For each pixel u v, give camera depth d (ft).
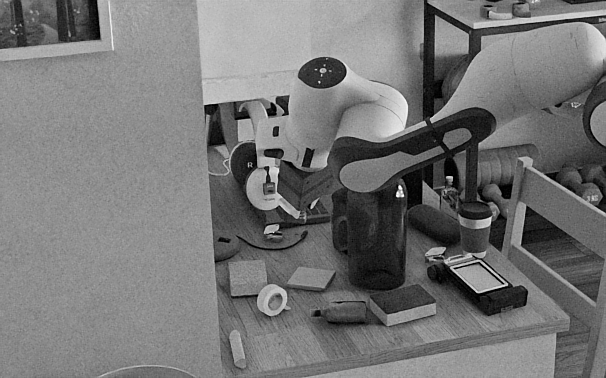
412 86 13.878
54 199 5.198
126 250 5.384
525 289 7.049
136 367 5.425
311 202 6.371
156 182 5.303
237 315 7.096
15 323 5.364
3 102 4.976
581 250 13.406
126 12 4.981
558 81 5.186
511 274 7.493
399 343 6.724
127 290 5.460
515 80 5.257
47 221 5.226
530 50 5.220
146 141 5.218
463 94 5.357
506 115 5.365
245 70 6.511
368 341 6.756
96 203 5.260
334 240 7.584
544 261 13.172
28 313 5.364
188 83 5.173
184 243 5.453
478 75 5.345
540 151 14.704
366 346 6.704
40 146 5.091
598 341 7.502
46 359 5.474
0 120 5.001
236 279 7.316
